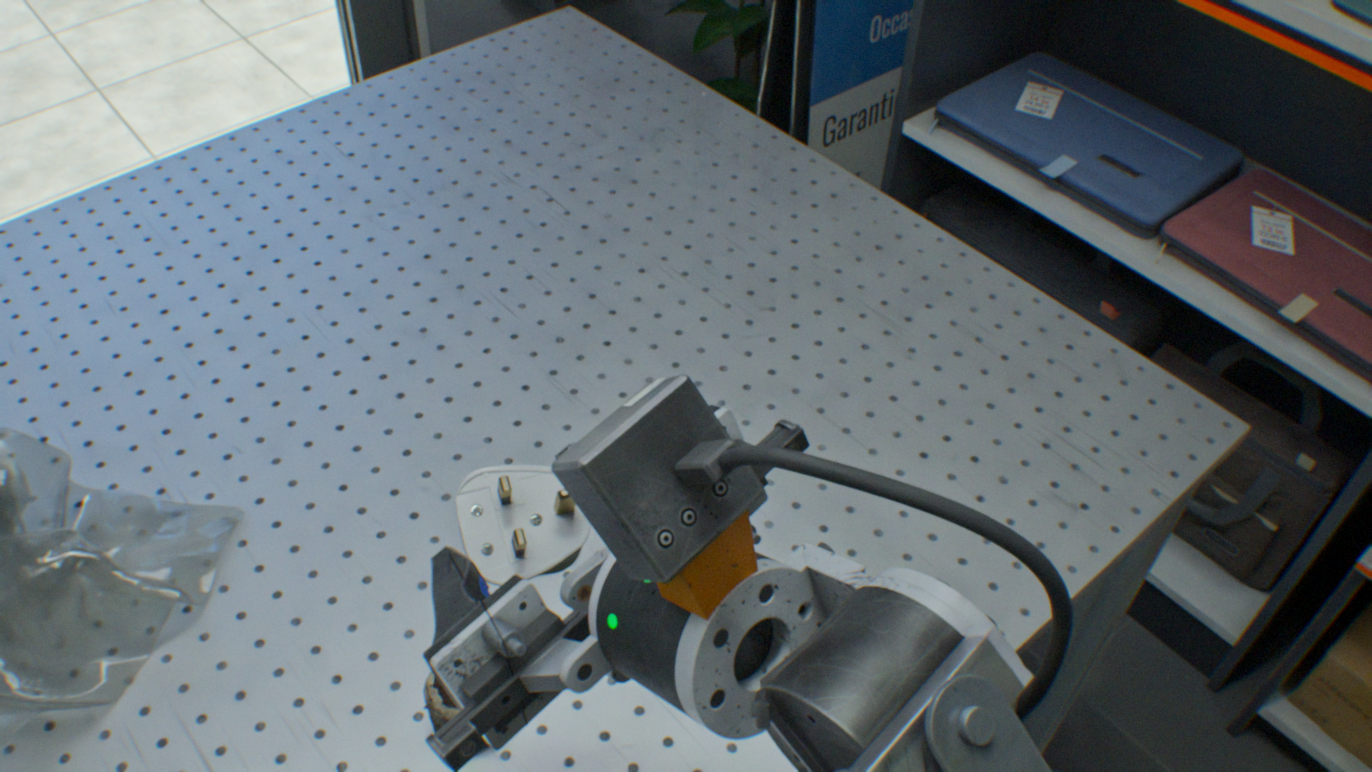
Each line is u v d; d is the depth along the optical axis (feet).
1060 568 2.284
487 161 3.318
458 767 1.152
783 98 5.123
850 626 0.965
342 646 2.143
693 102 3.564
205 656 2.120
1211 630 4.871
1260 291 4.012
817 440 2.535
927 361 2.722
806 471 0.859
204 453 2.491
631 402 1.027
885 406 2.613
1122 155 4.576
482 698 1.182
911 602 0.959
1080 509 2.396
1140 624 5.227
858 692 0.908
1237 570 4.838
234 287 2.902
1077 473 2.469
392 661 2.122
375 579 2.256
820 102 4.961
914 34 4.654
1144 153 4.590
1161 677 5.026
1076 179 4.471
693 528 0.991
